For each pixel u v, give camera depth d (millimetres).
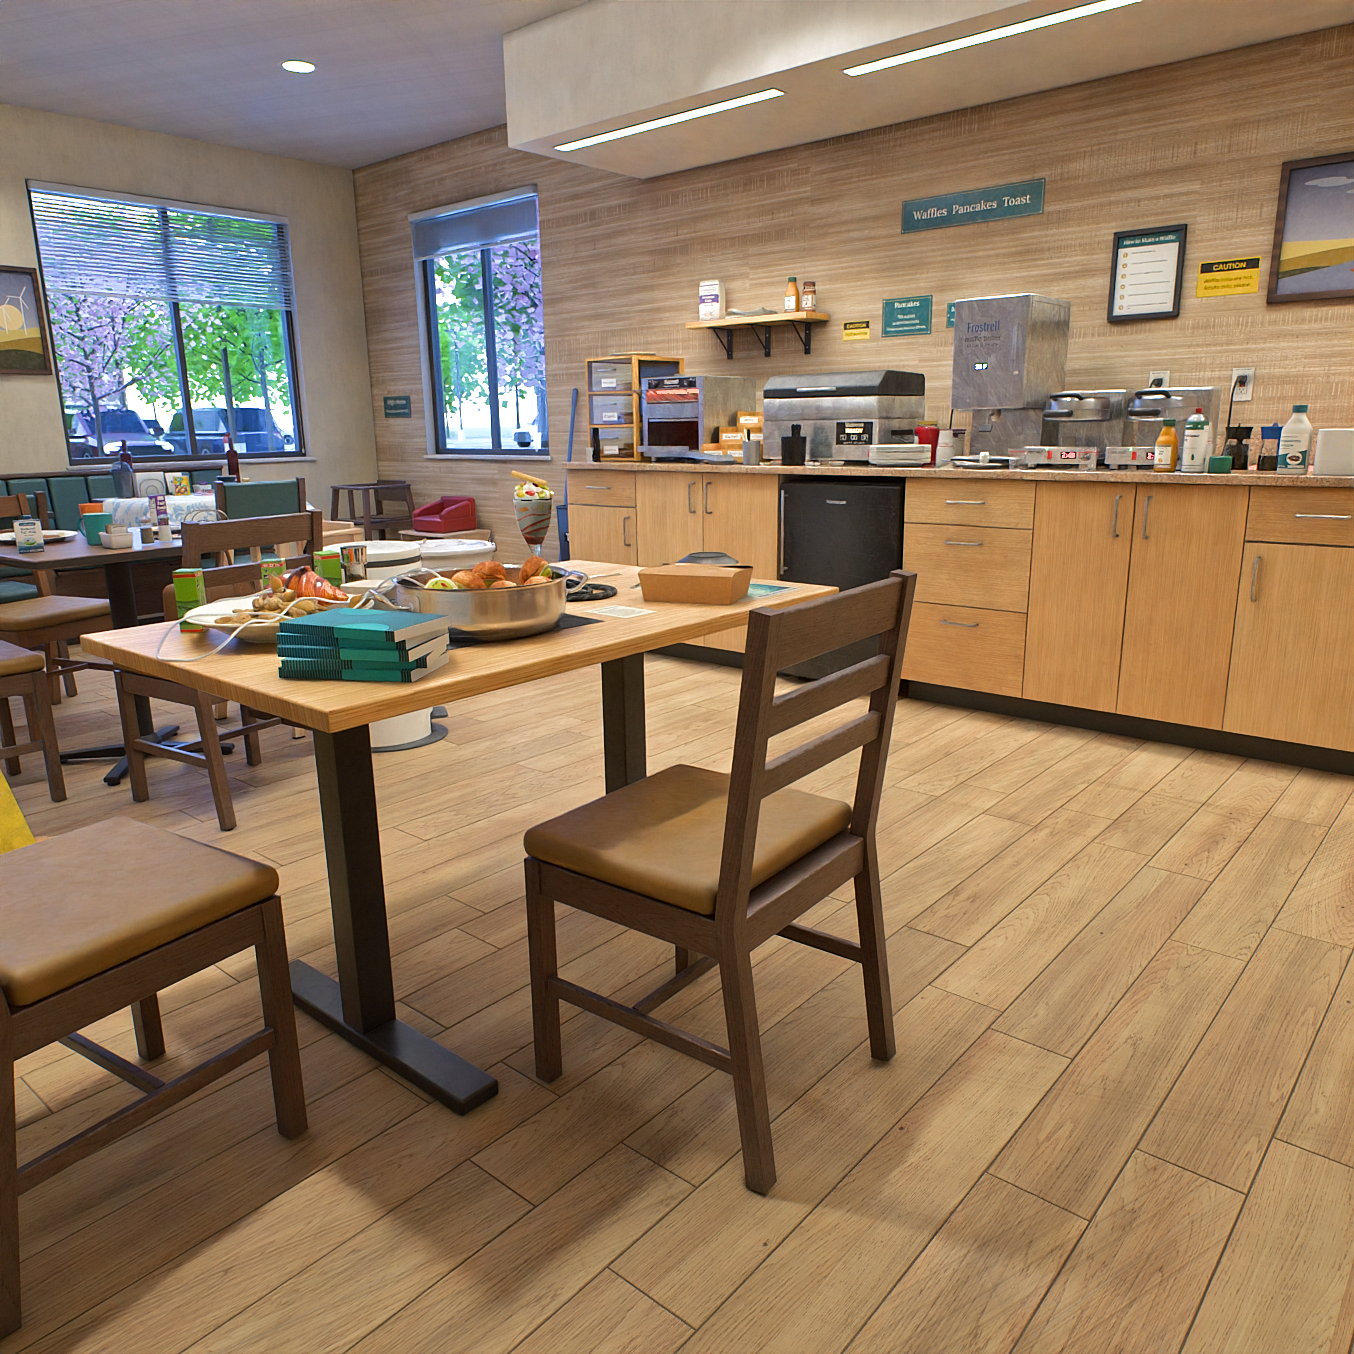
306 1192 1515
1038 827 2808
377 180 6659
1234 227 3620
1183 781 3140
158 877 1502
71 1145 1329
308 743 3668
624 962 2144
